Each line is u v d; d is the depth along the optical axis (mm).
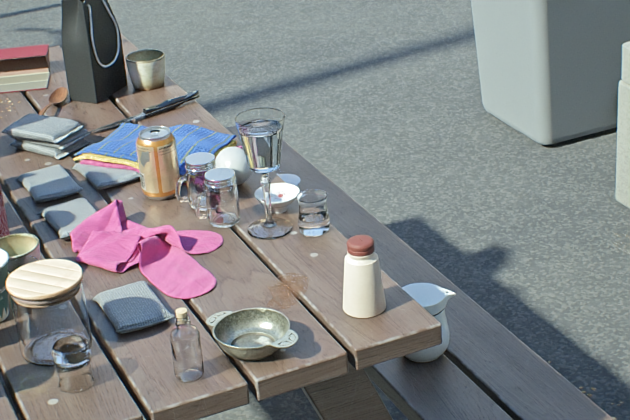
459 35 5159
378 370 2369
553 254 3594
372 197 3967
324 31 5298
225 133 2598
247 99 4714
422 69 4864
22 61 2964
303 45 5169
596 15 4041
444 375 2342
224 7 5648
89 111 2744
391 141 4316
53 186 2395
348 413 2111
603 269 3506
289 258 2137
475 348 2412
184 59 5116
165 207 2328
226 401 1829
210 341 1932
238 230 2244
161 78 2830
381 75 4837
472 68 4842
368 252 1932
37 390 1846
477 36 4327
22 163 2533
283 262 2126
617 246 3610
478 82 4719
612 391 3019
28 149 2574
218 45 5232
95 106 2766
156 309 1990
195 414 1816
